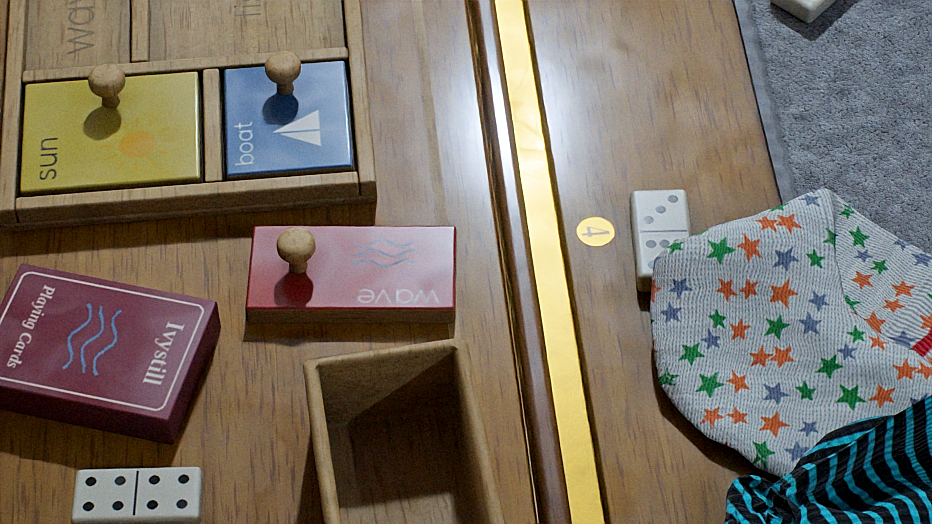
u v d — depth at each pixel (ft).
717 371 2.914
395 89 3.308
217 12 3.393
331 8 3.396
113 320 2.948
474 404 2.736
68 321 2.948
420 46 3.366
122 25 3.377
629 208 3.150
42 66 3.321
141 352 2.912
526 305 3.036
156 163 3.142
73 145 3.166
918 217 3.120
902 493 2.723
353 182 3.119
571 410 2.967
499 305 3.036
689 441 2.886
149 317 2.950
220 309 3.037
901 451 2.765
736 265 2.956
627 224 3.131
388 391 2.846
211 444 2.890
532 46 3.383
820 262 2.962
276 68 3.177
